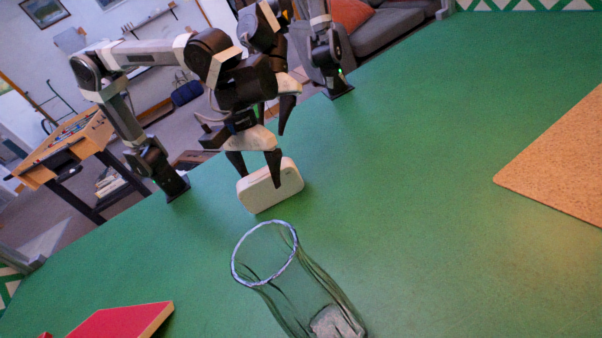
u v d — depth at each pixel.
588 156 0.406
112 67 0.549
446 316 0.336
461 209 0.430
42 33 4.043
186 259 0.606
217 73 0.463
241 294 0.481
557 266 0.328
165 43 0.494
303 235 0.521
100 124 2.136
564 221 0.359
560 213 0.368
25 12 3.875
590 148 0.414
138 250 0.706
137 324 0.472
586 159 0.404
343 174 0.599
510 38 0.720
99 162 4.051
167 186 0.806
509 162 0.455
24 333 0.648
